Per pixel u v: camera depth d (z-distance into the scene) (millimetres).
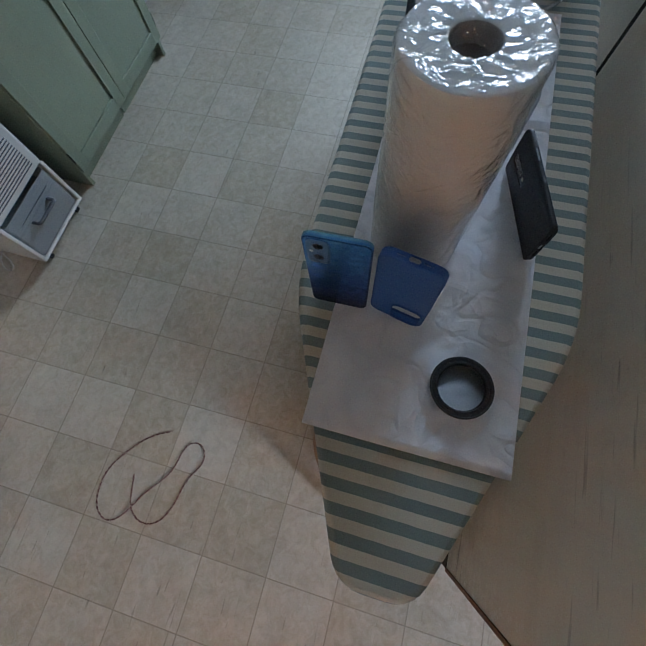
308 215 1603
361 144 600
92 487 1304
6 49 1248
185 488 1281
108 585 1202
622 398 520
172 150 1773
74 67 1497
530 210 485
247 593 1169
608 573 470
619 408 521
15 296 1574
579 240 520
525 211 498
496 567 769
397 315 498
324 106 1795
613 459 509
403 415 457
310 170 1679
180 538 1232
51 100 1437
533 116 590
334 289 466
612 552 472
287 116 1791
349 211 561
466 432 446
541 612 586
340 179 581
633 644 411
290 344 1422
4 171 1318
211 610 1161
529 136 486
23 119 1400
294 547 1201
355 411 463
